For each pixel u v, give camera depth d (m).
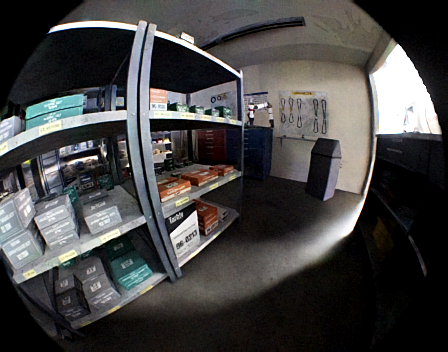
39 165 0.929
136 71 0.287
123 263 0.475
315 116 1.687
